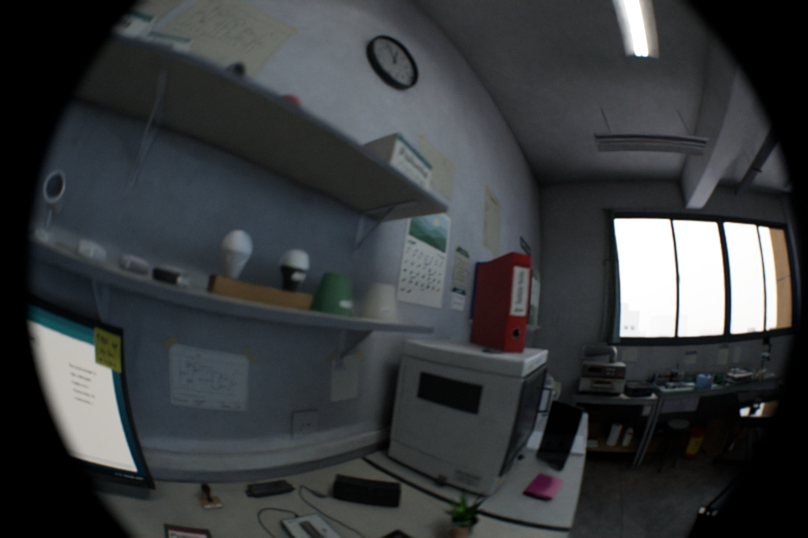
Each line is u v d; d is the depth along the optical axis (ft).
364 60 2.477
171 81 0.594
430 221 3.570
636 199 7.468
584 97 4.904
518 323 2.534
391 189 2.032
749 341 2.462
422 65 3.464
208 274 1.443
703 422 3.289
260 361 1.753
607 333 7.426
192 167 1.254
